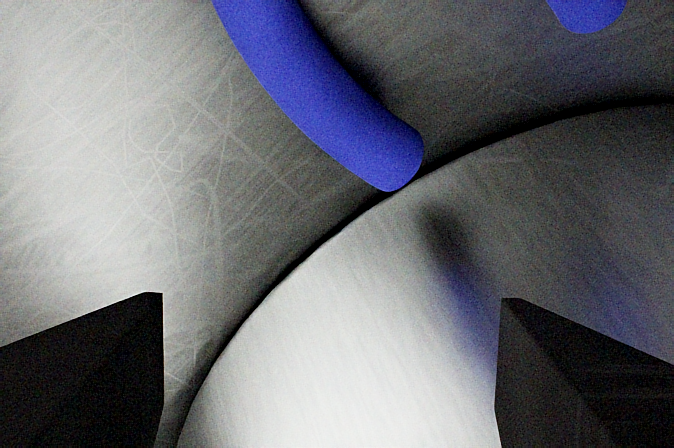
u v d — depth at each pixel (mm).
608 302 322
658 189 342
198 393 373
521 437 152
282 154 342
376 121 328
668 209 338
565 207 340
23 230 332
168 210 341
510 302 158
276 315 358
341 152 328
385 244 349
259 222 352
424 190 353
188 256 351
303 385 344
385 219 353
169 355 368
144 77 319
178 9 312
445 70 343
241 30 305
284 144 341
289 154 343
